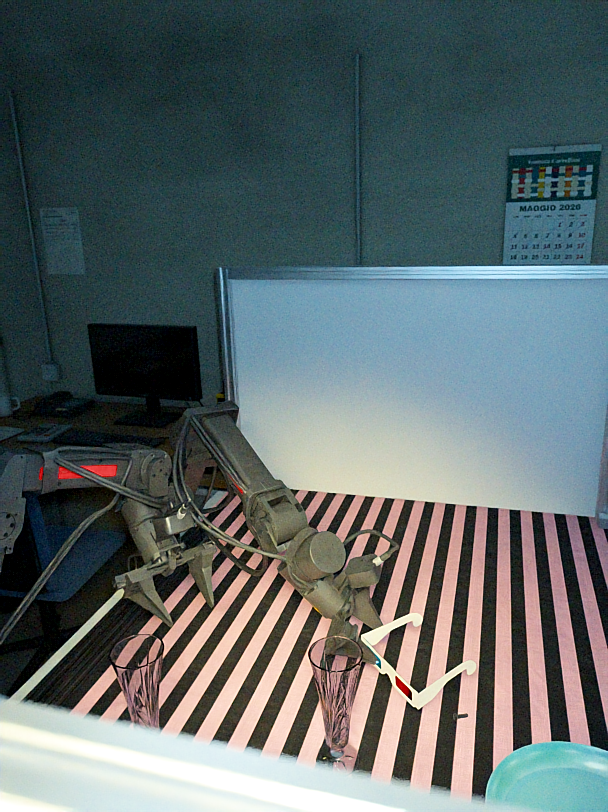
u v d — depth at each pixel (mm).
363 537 1520
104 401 3181
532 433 1566
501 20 2201
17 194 2998
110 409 3042
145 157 2748
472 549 1451
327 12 2364
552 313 1475
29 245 3058
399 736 944
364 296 1585
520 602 1253
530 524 1557
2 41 2802
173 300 2901
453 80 2299
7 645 2405
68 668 1096
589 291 1440
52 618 2377
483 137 2321
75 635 1200
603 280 1426
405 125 2391
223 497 1758
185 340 2680
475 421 1597
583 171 2243
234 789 154
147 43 2605
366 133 2442
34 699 1011
